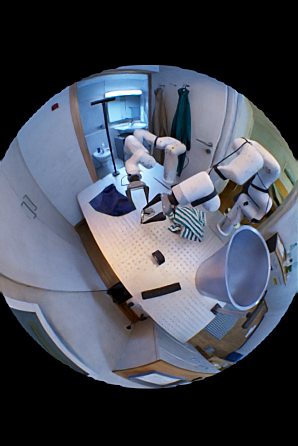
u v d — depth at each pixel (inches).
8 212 5.87
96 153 67.43
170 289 17.48
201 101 13.54
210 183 11.20
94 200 30.25
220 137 24.02
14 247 6.48
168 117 29.51
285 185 42.51
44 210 25.27
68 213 48.10
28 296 5.14
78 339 7.74
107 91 26.43
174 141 24.76
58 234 30.09
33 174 19.70
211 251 23.26
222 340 23.80
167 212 15.06
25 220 12.60
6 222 5.02
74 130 21.11
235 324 28.12
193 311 17.10
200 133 26.40
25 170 12.98
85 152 32.45
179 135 30.70
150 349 11.07
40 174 22.87
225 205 66.46
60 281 17.09
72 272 25.61
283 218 15.00
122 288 42.57
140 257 23.05
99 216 27.73
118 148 79.36
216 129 20.17
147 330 22.23
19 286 4.21
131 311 39.20
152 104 27.01
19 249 7.92
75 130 21.23
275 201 48.40
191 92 11.59
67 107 9.24
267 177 7.78
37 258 13.03
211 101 10.94
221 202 67.56
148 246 24.15
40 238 17.54
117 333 19.95
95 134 58.68
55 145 20.01
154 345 12.25
